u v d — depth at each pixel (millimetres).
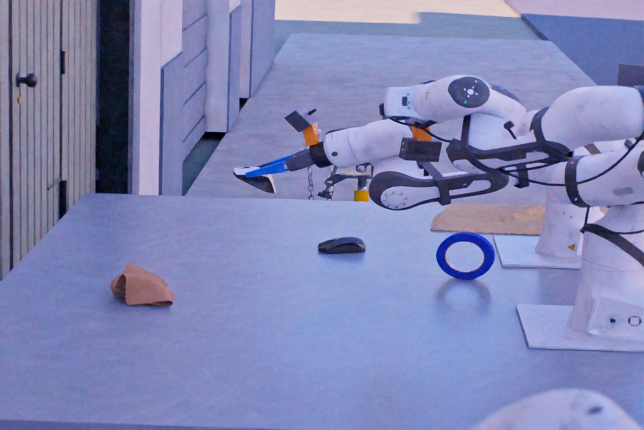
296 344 3010
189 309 3235
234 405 2649
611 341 3059
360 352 2969
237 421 2570
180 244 3811
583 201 3031
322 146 3376
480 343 3050
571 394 737
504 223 4135
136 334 3046
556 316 3228
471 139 2993
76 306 3234
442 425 2578
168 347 2967
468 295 3408
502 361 2938
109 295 3326
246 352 2949
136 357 2900
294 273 3558
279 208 4266
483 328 3155
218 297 3335
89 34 6076
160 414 2594
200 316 3185
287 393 2719
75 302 3264
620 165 2979
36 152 5231
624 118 2742
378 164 3374
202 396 2690
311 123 3365
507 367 2901
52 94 5441
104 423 2547
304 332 3092
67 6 5623
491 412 2649
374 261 3693
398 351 2983
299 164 3365
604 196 3012
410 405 2674
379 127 3330
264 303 3297
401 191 3299
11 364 2838
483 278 3560
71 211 4154
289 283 3468
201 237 3892
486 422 760
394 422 2586
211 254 3718
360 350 2982
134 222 4042
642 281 3107
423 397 2717
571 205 3735
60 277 3465
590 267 3103
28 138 5100
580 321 3122
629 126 2747
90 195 4371
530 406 746
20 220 5058
